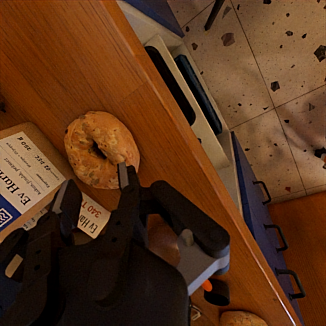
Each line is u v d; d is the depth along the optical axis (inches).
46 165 8.16
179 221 3.41
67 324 2.32
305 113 34.77
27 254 3.16
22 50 6.77
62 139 8.61
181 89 20.43
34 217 10.13
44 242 3.32
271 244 21.16
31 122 8.43
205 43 33.54
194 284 2.75
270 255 17.56
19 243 3.79
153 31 17.76
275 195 45.99
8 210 6.36
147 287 2.52
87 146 7.35
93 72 6.46
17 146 7.44
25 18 6.10
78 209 5.43
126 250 2.91
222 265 3.01
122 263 2.66
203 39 33.30
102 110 7.18
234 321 11.79
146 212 4.57
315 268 30.49
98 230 9.83
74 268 3.00
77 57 6.33
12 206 6.50
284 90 33.84
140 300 2.39
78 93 7.08
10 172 6.84
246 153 42.47
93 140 7.16
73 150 7.38
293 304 18.68
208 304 13.26
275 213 44.57
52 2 5.60
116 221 3.40
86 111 7.41
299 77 32.11
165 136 7.01
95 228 9.79
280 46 30.62
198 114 22.04
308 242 34.61
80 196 5.92
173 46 29.09
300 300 28.14
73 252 3.28
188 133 7.35
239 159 25.99
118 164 5.71
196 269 2.82
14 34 6.52
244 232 9.01
